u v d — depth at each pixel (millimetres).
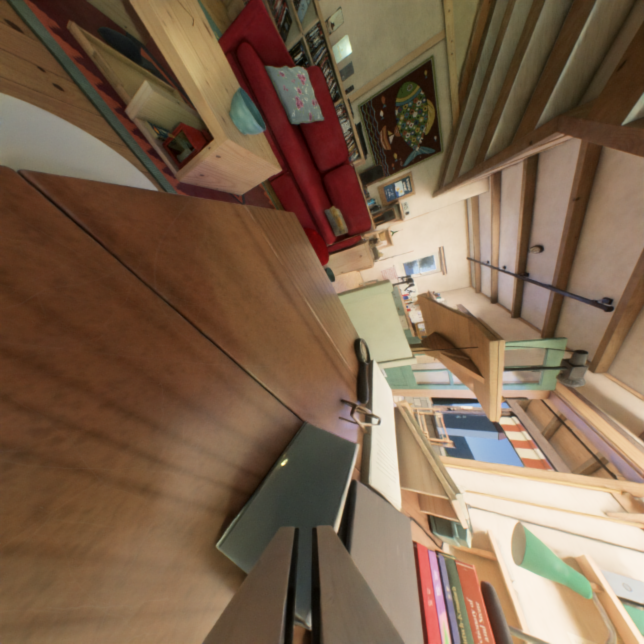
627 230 1445
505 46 1546
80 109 686
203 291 130
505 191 2605
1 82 541
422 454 454
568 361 528
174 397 99
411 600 248
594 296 1842
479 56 1948
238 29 1244
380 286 427
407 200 3279
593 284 1817
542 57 1234
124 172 379
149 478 83
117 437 78
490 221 3165
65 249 79
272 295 199
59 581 59
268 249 216
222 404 120
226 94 872
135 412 85
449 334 733
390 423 458
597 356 1898
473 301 4128
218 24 1828
